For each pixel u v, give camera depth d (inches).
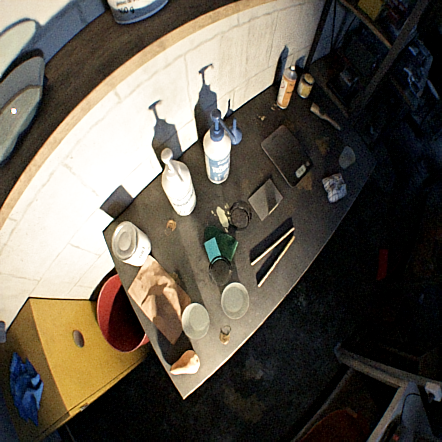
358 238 64.48
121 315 48.04
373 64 35.65
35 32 6.96
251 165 31.76
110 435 47.91
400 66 40.77
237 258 28.42
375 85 26.17
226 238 28.72
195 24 9.21
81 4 8.40
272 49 28.10
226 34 20.48
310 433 42.42
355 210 67.00
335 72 39.44
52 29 7.91
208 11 9.16
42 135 7.30
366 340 55.80
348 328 57.21
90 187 21.73
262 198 30.36
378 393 50.41
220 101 29.86
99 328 38.29
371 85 26.95
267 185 30.86
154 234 29.15
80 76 8.15
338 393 46.47
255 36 23.62
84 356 28.62
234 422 51.06
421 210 67.62
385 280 60.58
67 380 21.53
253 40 24.02
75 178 18.87
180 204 25.97
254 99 35.10
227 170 29.20
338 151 32.84
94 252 31.22
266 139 32.15
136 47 8.42
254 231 29.31
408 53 35.55
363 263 62.31
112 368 34.63
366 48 34.44
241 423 50.96
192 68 21.30
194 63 20.92
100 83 7.88
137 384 53.33
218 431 50.29
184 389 24.15
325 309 59.03
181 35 9.22
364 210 67.05
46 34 7.76
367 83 39.54
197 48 19.52
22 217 14.81
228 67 25.26
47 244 20.47
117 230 23.98
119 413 50.38
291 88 30.38
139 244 24.22
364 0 20.08
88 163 19.23
